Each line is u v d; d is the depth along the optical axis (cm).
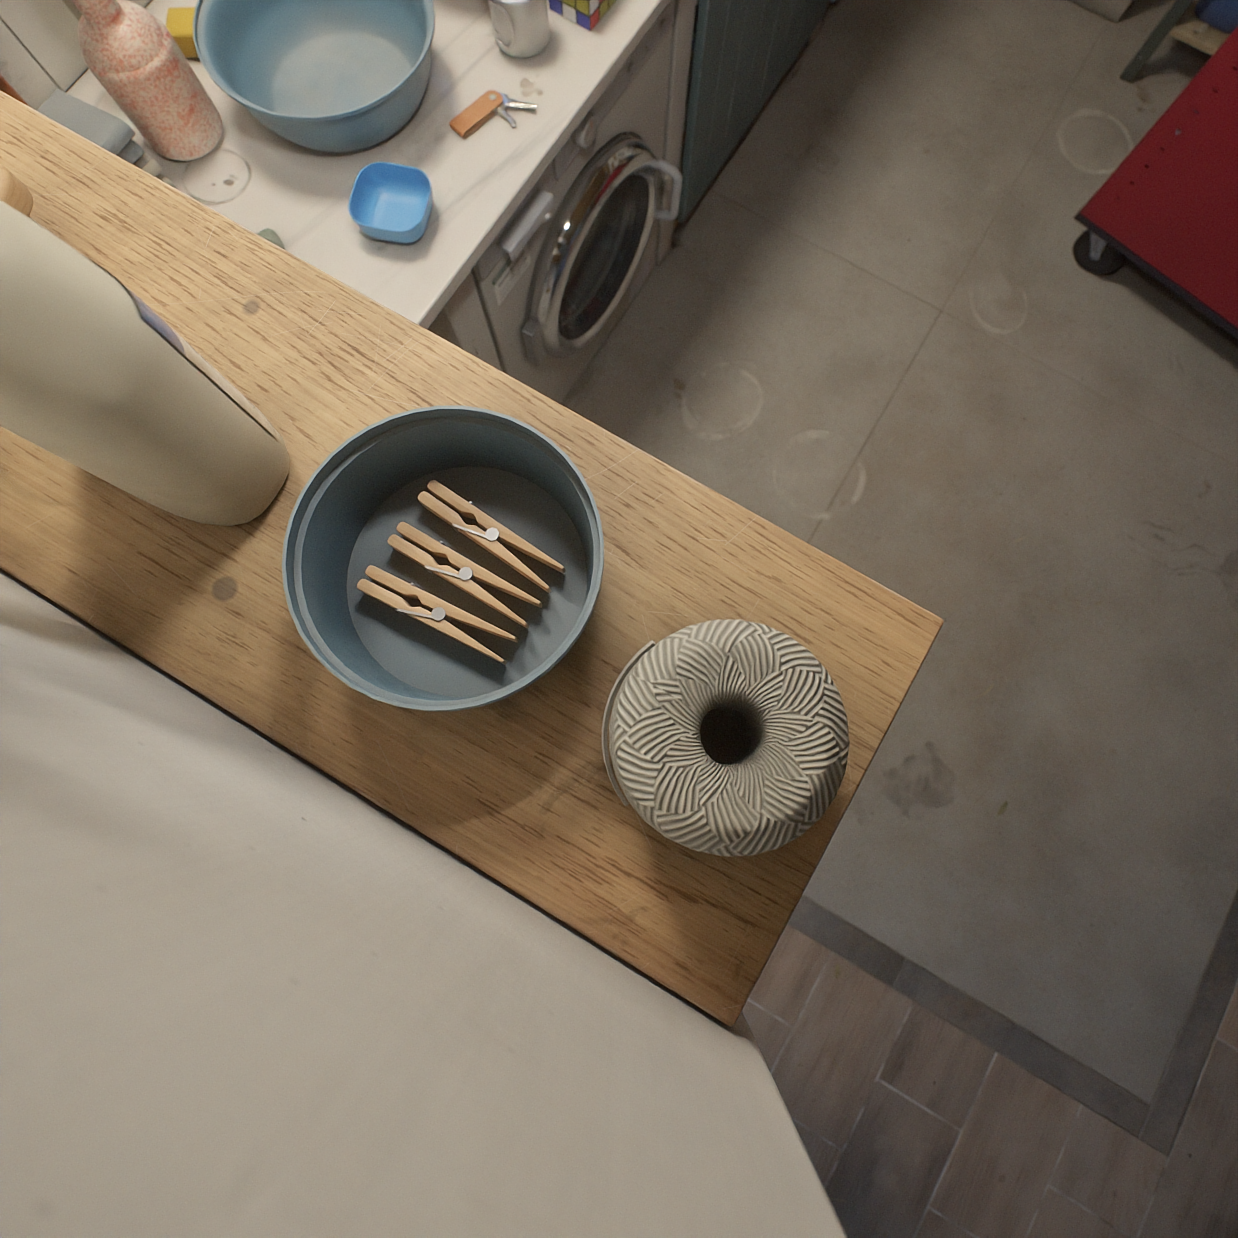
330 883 22.4
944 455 195.0
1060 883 173.7
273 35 108.7
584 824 33.2
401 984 18.8
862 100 217.3
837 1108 162.9
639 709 27.7
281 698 34.0
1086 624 186.6
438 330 126.9
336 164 107.6
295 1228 10.2
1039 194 212.2
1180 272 185.3
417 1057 16.1
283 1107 12.3
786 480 192.5
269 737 34.7
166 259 38.5
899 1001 167.6
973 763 178.9
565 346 158.8
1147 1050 166.8
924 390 198.7
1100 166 214.6
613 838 33.1
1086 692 183.0
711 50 150.4
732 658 28.0
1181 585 189.3
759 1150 21.8
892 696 34.7
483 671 34.3
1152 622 187.1
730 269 204.8
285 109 108.8
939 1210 159.3
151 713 28.1
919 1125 162.6
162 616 34.7
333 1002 16.2
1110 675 184.1
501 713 34.1
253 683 34.1
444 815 33.2
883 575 187.9
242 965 15.6
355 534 35.3
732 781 27.3
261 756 31.0
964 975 169.1
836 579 35.8
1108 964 170.3
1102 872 174.4
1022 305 204.7
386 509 35.8
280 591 35.0
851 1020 166.6
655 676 27.9
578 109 110.7
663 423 195.0
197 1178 10.1
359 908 21.9
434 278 104.2
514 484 36.2
